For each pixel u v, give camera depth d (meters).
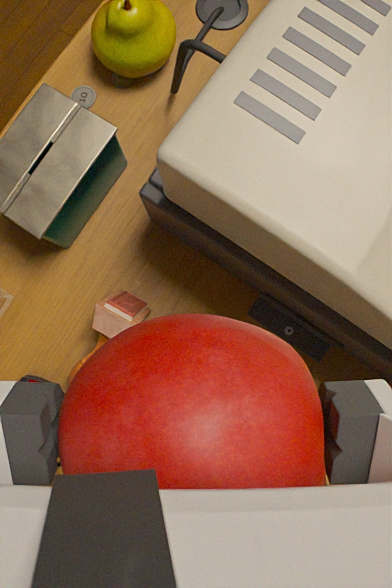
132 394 0.093
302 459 0.094
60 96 0.368
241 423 0.090
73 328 0.452
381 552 0.052
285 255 0.280
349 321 0.349
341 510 0.059
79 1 1.382
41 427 0.098
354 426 0.098
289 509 0.059
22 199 0.365
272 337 0.110
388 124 0.255
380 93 0.255
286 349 0.108
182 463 0.087
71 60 0.461
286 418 0.094
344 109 0.255
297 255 0.261
